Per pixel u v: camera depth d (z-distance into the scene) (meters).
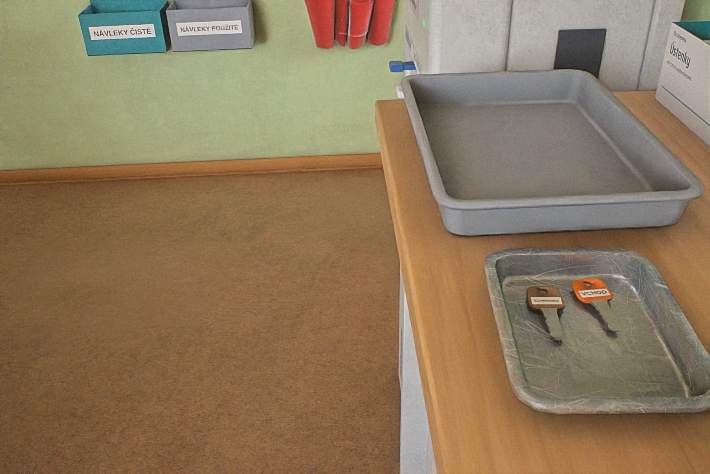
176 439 1.403
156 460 1.358
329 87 2.287
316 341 1.655
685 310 0.414
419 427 1.001
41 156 2.368
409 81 0.673
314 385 1.529
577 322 0.405
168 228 2.118
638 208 0.478
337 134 2.387
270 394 1.508
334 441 1.392
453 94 0.691
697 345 0.362
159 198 2.284
